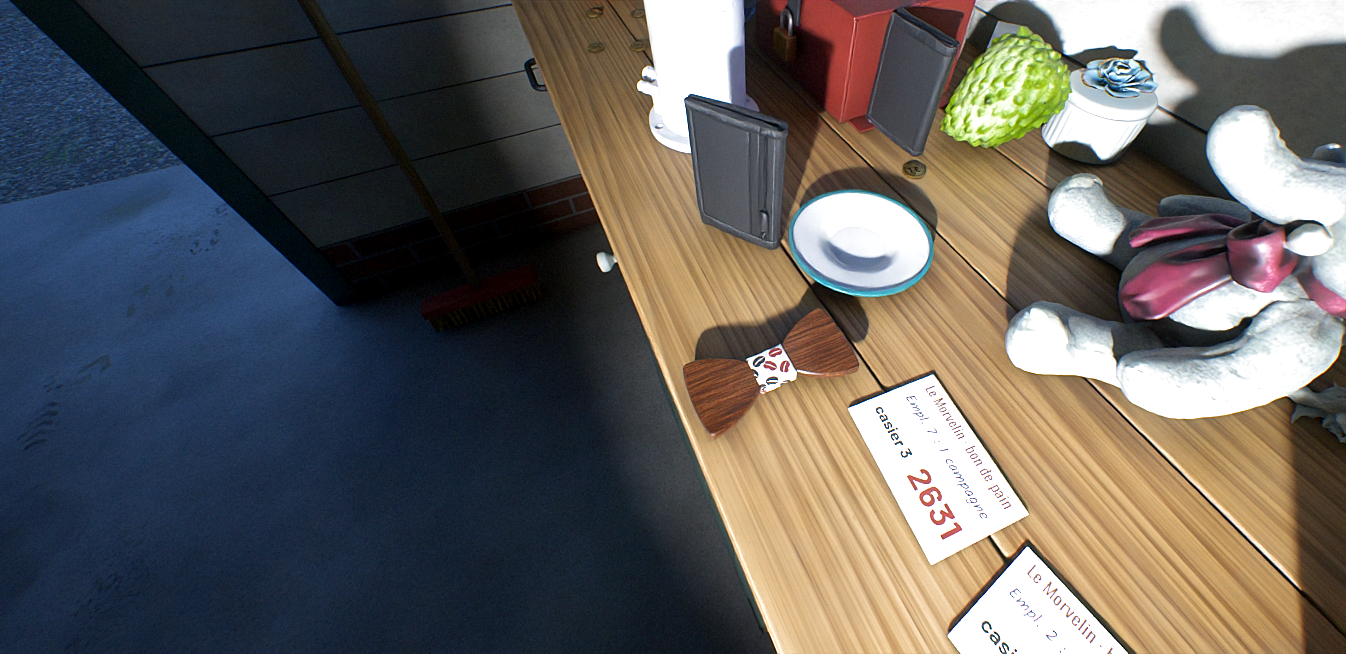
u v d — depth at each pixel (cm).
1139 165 53.7
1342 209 26.5
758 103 60.8
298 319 144.1
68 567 103.3
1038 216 48.3
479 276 155.4
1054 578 28.3
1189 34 48.6
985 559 29.1
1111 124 49.7
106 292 149.5
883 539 29.7
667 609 99.9
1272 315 29.6
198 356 135.8
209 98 102.9
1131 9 52.3
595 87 62.7
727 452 33.0
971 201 49.6
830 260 42.5
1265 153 28.0
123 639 95.7
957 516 30.3
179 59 97.1
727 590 102.2
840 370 35.2
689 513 111.6
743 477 31.9
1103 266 44.2
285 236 127.3
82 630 96.5
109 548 105.6
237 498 112.4
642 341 140.8
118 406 126.2
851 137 56.4
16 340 138.3
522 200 152.3
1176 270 33.1
